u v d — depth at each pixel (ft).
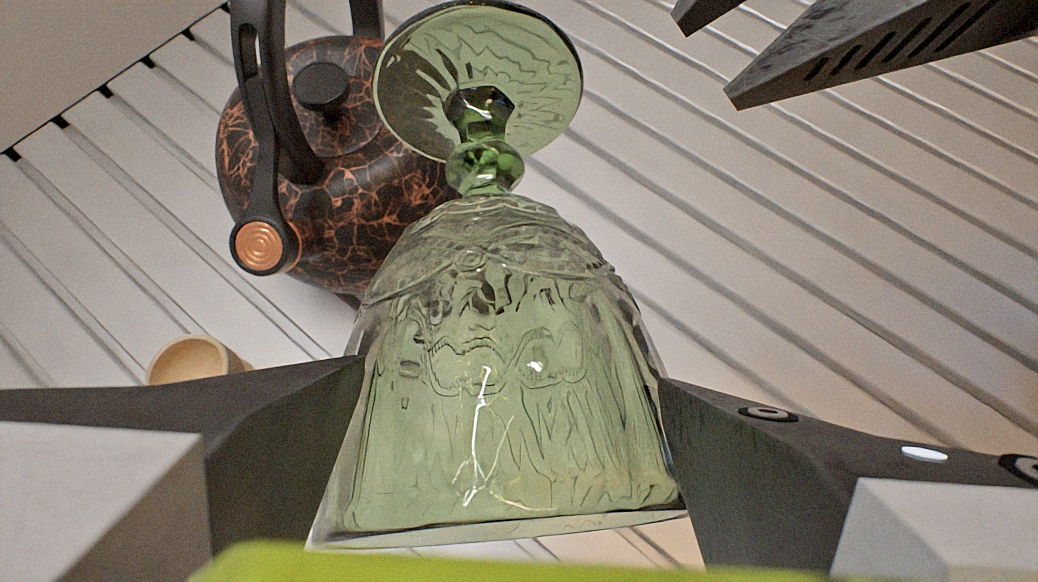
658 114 1.581
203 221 1.435
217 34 1.708
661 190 1.494
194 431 0.179
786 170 1.502
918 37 0.272
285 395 0.228
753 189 1.480
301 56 1.126
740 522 0.245
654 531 1.136
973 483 0.190
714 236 1.419
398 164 1.023
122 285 1.361
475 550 1.121
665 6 1.772
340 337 1.306
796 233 1.422
